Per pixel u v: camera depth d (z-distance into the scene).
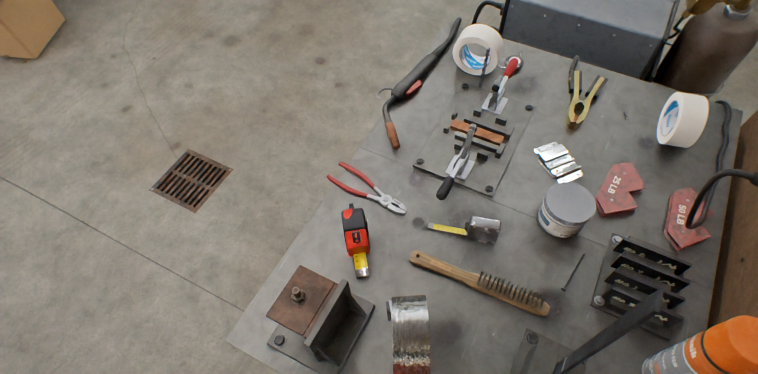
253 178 2.061
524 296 0.832
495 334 0.834
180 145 2.170
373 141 1.079
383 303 0.868
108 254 1.876
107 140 2.195
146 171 2.093
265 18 2.653
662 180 1.002
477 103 1.124
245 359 1.643
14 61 2.498
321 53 2.490
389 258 0.917
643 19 1.289
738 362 0.591
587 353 0.594
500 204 0.980
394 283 0.889
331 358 0.777
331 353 0.811
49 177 2.087
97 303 1.766
